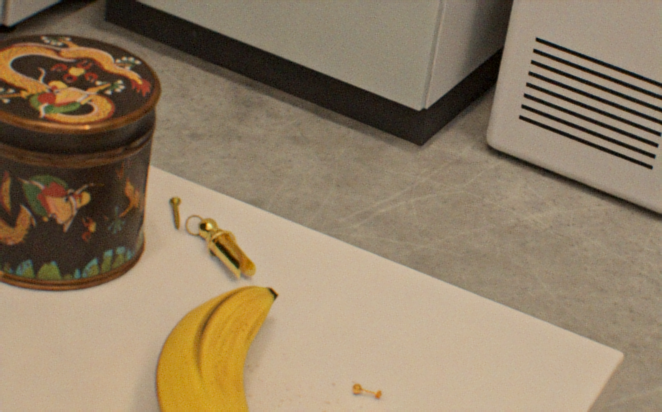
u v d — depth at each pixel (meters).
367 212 2.449
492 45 2.734
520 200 2.548
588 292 2.374
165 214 1.009
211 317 0.873
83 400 0.858
